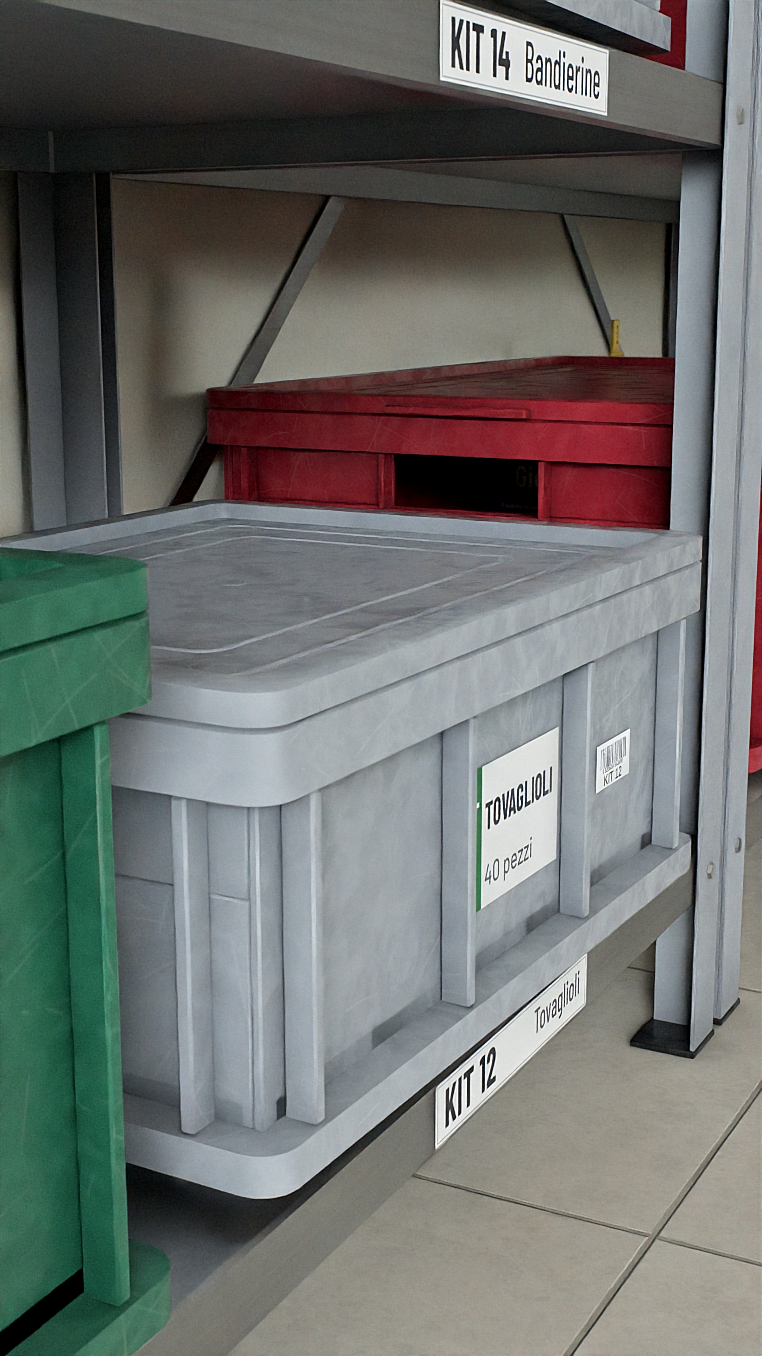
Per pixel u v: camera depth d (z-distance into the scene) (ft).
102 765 1.503
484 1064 2.397
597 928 2.625
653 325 7.063
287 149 3.386
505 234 5.735
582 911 2.584
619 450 3.522
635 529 2.913
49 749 1.506
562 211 6.039
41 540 2.853
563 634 2.398
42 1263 1.571
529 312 5.968
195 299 4.218
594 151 3.104
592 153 3.092
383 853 2.113
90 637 1.465
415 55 1.939
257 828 1.865
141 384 4.061
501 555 2.804
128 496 4.059
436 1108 2.270
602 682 2.662
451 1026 2.224
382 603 2.404
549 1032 2.605
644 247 6.884
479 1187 2.787
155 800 1.924
